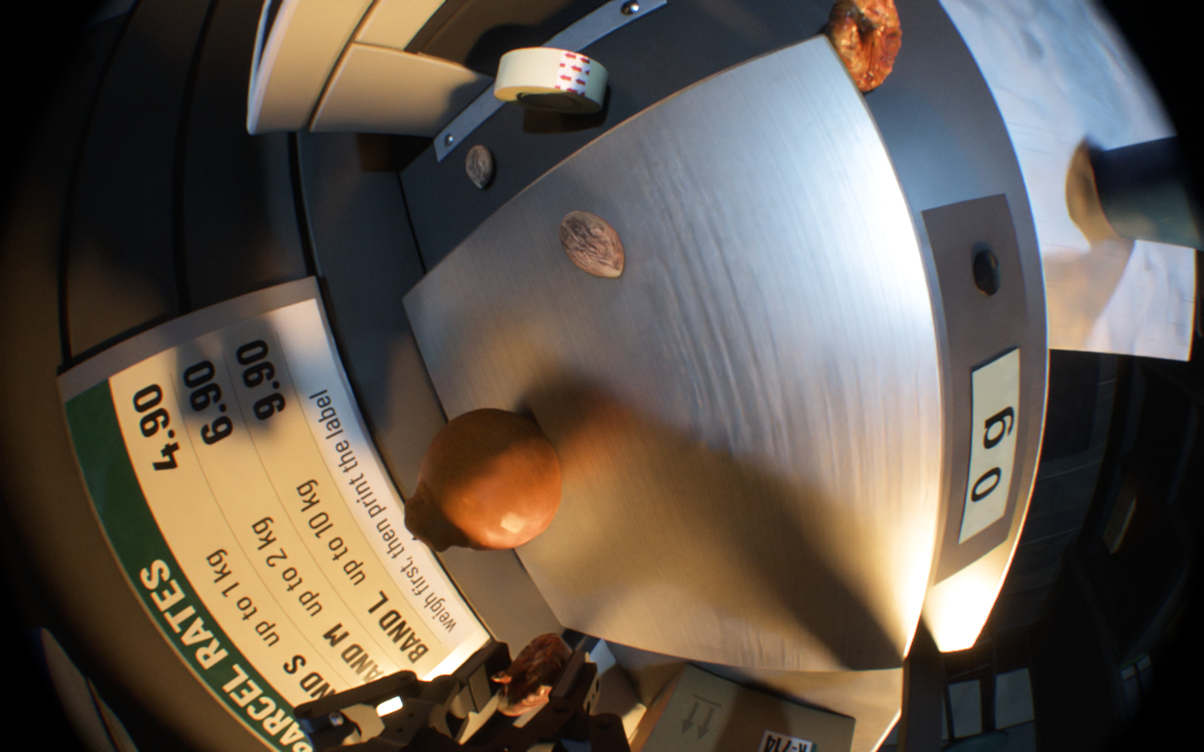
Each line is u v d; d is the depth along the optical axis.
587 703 0.108
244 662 0.096
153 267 0.089
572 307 0.147
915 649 0.150
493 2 0.102
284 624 0.130
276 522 0.147
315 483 0.174
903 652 0.109
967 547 0.097
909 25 0.059
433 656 0.206
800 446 0.116
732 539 0.145
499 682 0.129
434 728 0.080
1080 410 0.389
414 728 0.070
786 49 0.068
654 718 0.273
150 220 0.081
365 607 0.179
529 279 0.154
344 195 0.210
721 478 0.138
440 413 0.268
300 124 0.122
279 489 0.153
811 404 0.109
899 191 0.070
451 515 0.133
